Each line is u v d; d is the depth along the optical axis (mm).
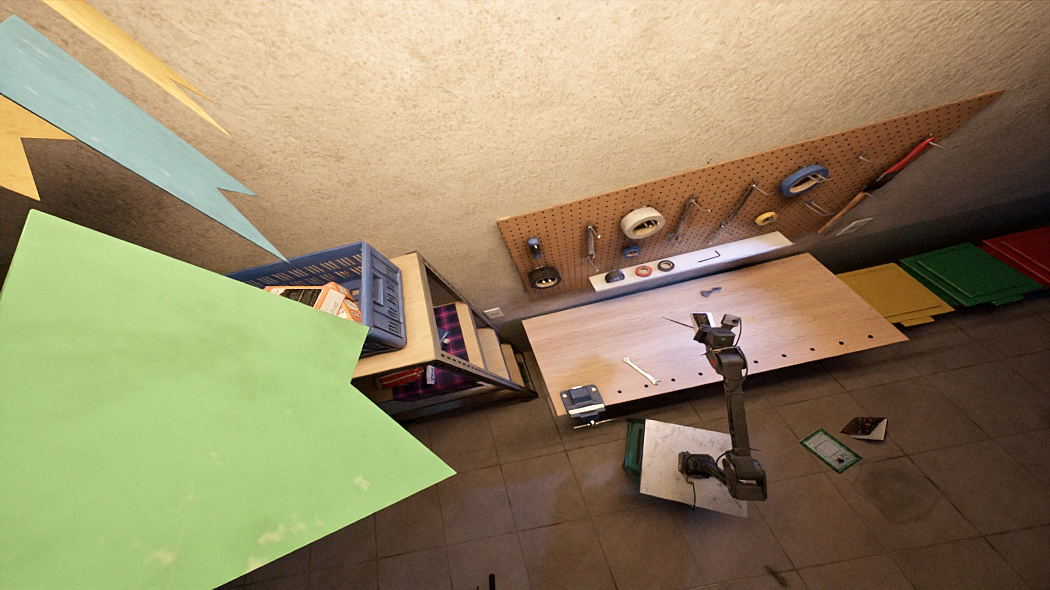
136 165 156
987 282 1617
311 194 669
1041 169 1281
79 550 51
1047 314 1994
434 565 1888
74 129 136
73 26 374
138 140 177
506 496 2008
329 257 755
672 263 1263
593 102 602
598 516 1869
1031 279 1602
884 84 704
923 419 1832
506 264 1120
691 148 769
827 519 1685
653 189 858
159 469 67
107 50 399
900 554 1571
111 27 278
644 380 1415
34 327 69
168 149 203
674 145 748
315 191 663
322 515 87
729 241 1275
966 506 1617
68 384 66
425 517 2028
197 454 75
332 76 475
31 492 51
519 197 808
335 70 469
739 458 882
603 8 464
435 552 1921
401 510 2074
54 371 65
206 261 795
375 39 444
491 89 540
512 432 2203
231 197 636
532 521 1915
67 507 53
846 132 800
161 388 80
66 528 51
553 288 1361
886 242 1759
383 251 905
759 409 2007
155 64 297
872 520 1652
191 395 84
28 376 62
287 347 132
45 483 53
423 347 735
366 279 664
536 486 2007
